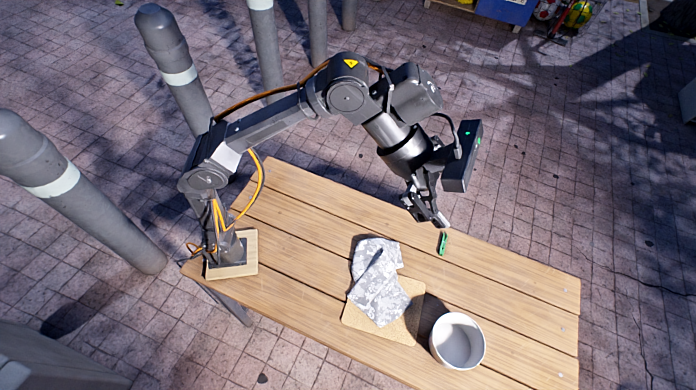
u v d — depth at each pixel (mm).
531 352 810
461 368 735
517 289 897
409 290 868
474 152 455
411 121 440
